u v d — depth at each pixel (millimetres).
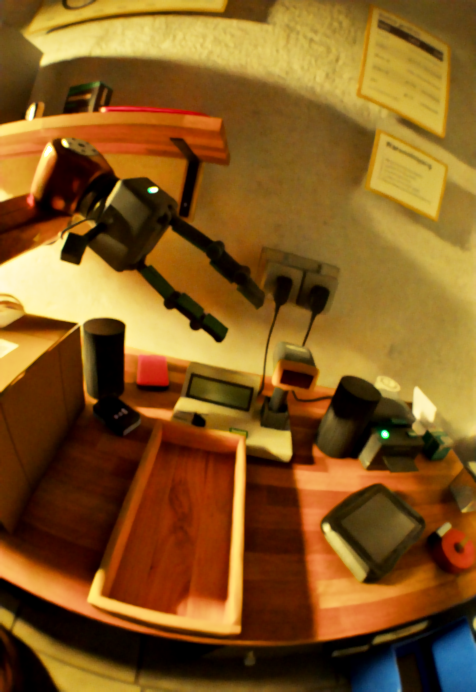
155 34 413
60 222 283
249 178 598
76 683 336
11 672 224
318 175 586
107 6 326
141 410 527
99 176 247
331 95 490
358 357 780
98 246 277
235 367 807
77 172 233
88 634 528
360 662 494
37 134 330
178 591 235
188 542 299
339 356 782
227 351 787
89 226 642
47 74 434
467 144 492
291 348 475
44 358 315
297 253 669
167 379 619
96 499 328
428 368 793
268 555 309
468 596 218
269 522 361
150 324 759
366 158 556
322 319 740
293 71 468
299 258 641
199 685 454
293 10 372
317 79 474
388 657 415
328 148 555
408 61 386
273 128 541
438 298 695
